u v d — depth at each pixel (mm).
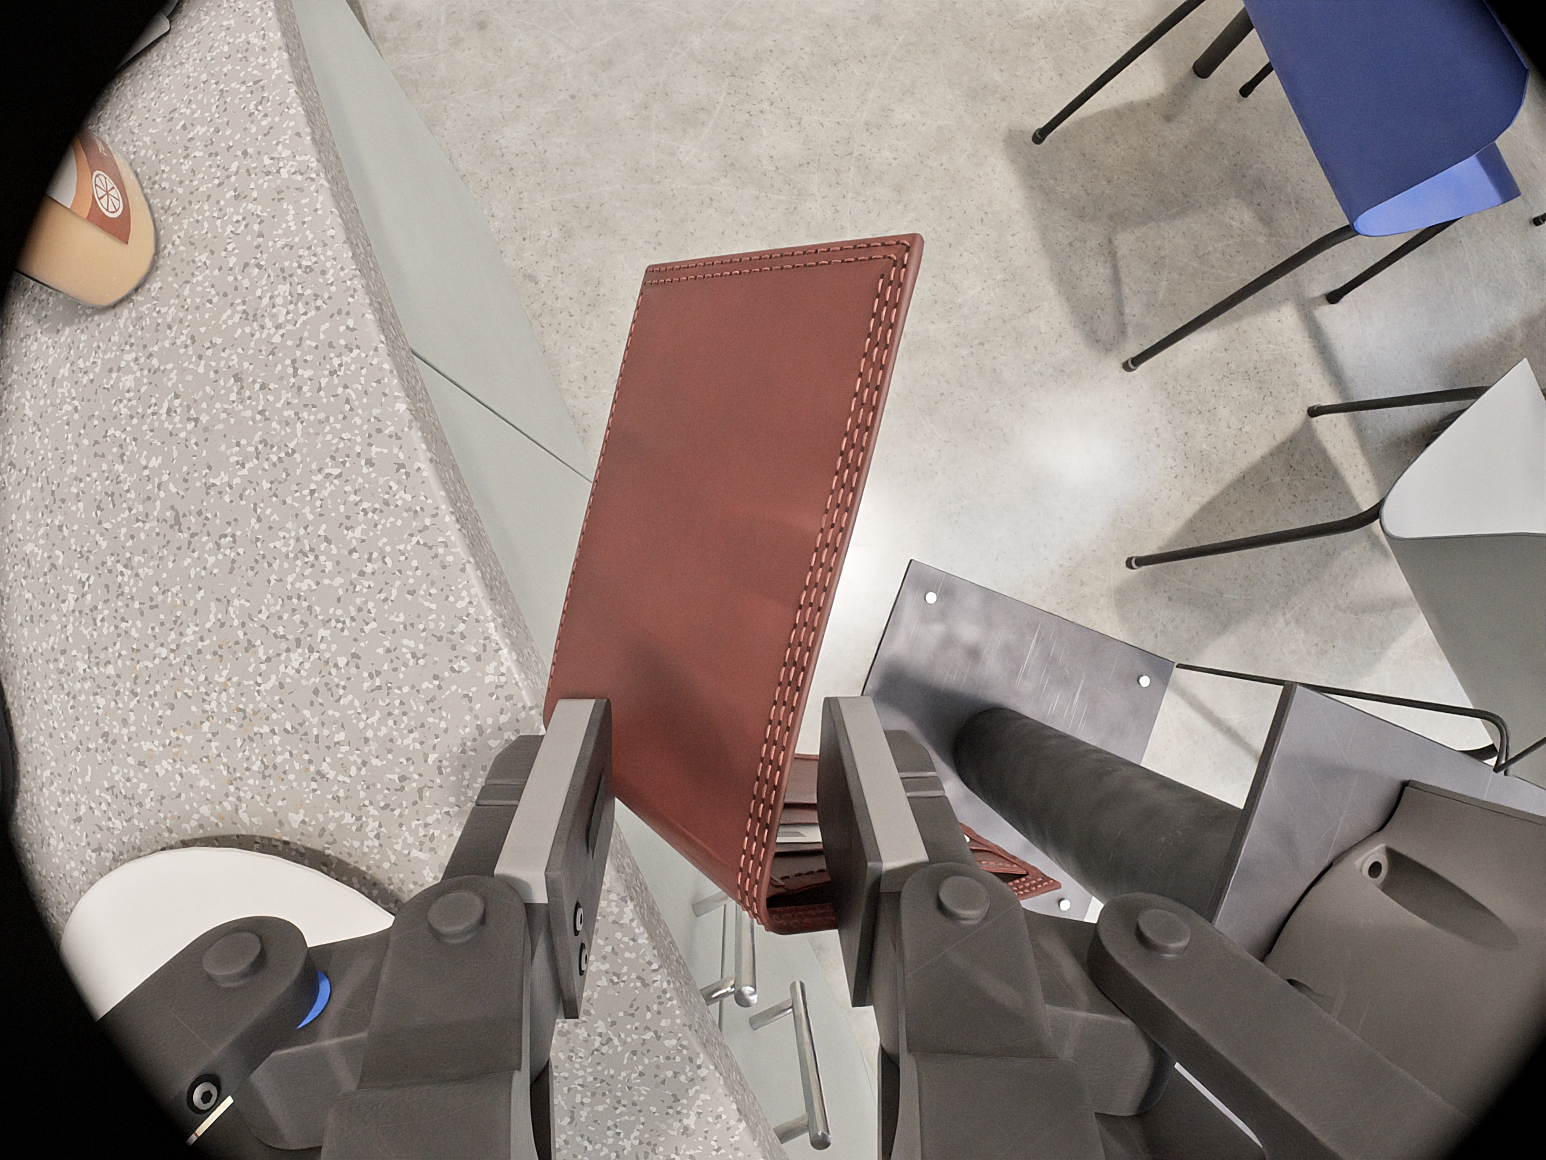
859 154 1249
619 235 1197
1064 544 1261
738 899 88
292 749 280
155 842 271
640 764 104
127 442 276
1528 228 1423
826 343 89
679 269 115
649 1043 291
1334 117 758
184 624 277
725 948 550
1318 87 760
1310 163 1354
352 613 285
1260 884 416
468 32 1181
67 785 267
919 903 71
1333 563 1320
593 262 1191
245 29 287
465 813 287
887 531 1227
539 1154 62
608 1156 287
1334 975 376
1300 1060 55
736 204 1221
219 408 282
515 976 60
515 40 1190
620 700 109
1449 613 751
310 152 290
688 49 1223
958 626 1221
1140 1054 65
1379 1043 339
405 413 291
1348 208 812
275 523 283
